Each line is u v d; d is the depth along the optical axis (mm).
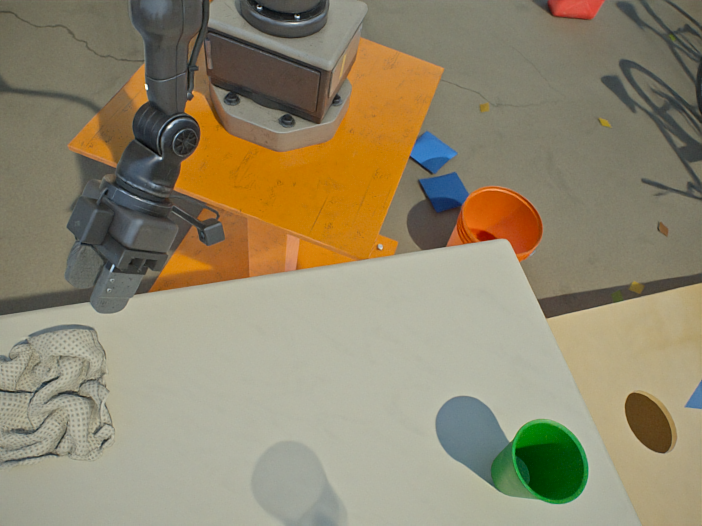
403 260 747
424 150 1858
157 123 473
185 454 567
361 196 829
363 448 603
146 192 489
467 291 739
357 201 822
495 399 662
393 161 880
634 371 1284
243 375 623
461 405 650
